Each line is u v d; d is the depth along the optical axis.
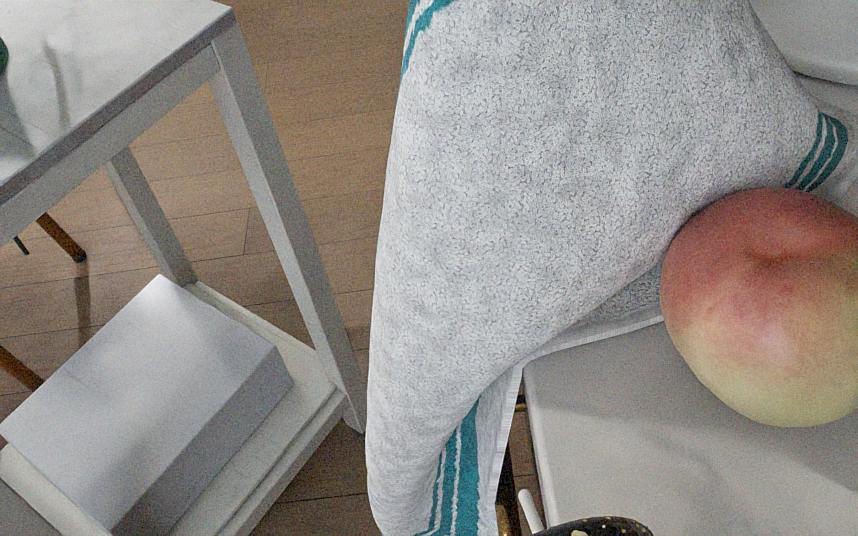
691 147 0.293
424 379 0.348
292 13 2.193
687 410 0.318
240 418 1.104
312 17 2.163
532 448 1.048
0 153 0.652
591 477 0.305
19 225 0.651
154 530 1.031
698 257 0.288
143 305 1.207
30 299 1.596
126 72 0.707
